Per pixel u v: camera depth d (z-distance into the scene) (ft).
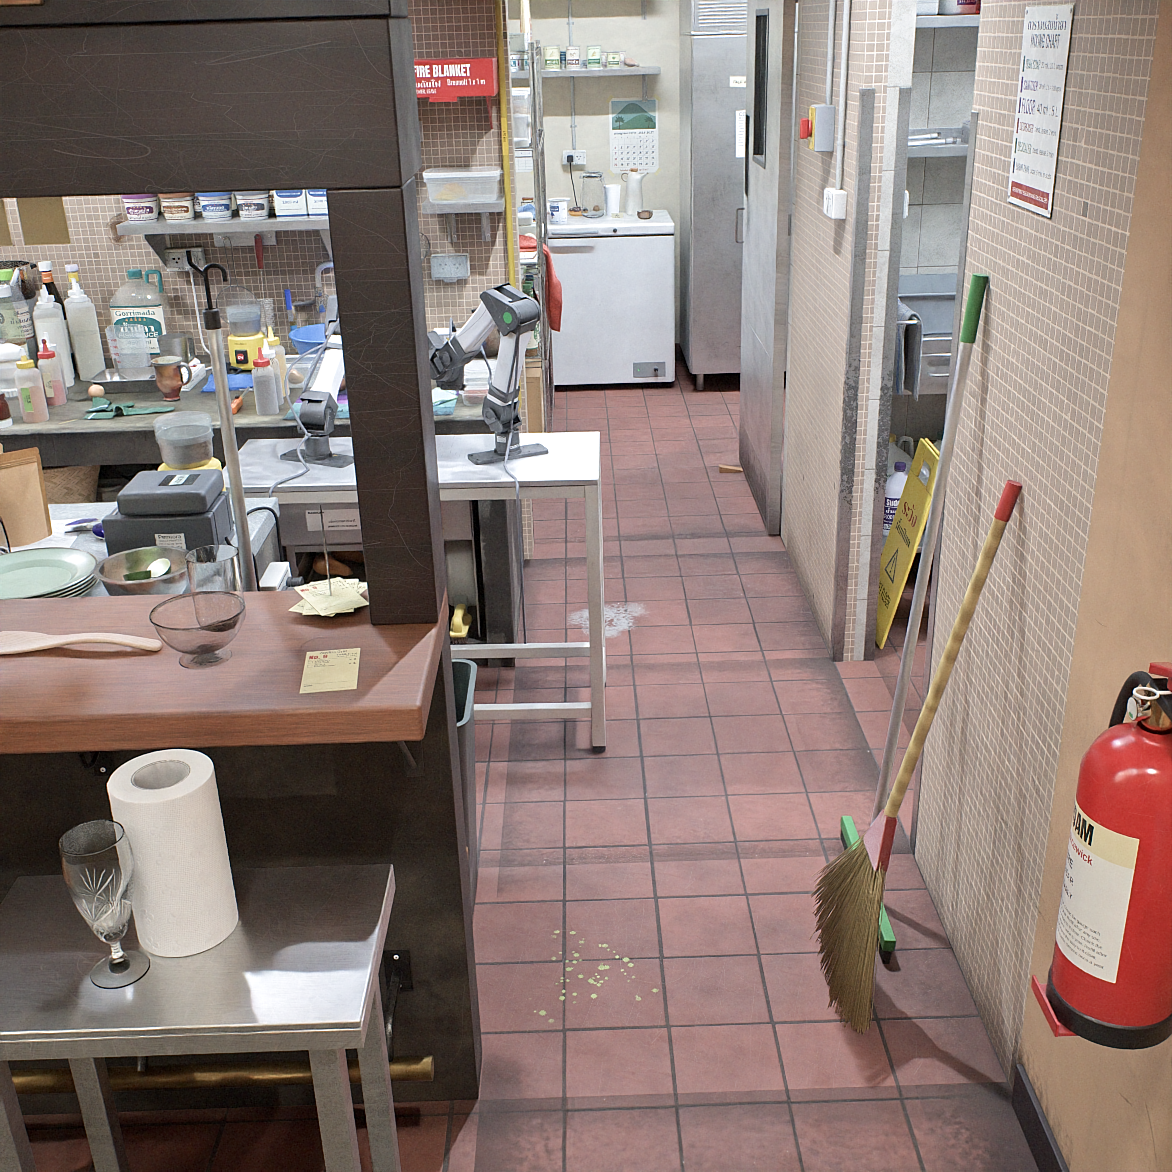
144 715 5.523
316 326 13.891
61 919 5.378
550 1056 7.923
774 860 9.713
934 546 8.197
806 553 14.032
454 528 12.253
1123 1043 5.046
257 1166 7.210
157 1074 6.725
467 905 7.317
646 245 21.349
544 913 9.203
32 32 5.200
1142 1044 5.047
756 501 16.774
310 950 5.154
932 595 8.952
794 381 14.459
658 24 21.944
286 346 14.284
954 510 8.379
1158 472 5.393
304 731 5.561
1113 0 5.690
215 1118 7.538
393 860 6.931
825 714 11.735
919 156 12.862
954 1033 8.004
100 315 14.109
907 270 14.088
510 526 12.662
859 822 10.143
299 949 5.161
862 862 8.185
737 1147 7.244
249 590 7.480
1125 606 5.766
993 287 7.452
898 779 7.808
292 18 5.293
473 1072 7.527
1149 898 4.782
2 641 6.191
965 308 8.003
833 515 12.446
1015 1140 7.236
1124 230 5.651
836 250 11.901
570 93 22.351
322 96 5.317
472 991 7.448
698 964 8.662
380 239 5.548
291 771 6.700
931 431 14.818
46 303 12.781
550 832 10.128
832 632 12.652
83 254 13.848
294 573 12.534
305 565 13.679
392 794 6.767
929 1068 7.751
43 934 5.290
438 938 7.141
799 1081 7.683
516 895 9.403
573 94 22.300
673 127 22.605
